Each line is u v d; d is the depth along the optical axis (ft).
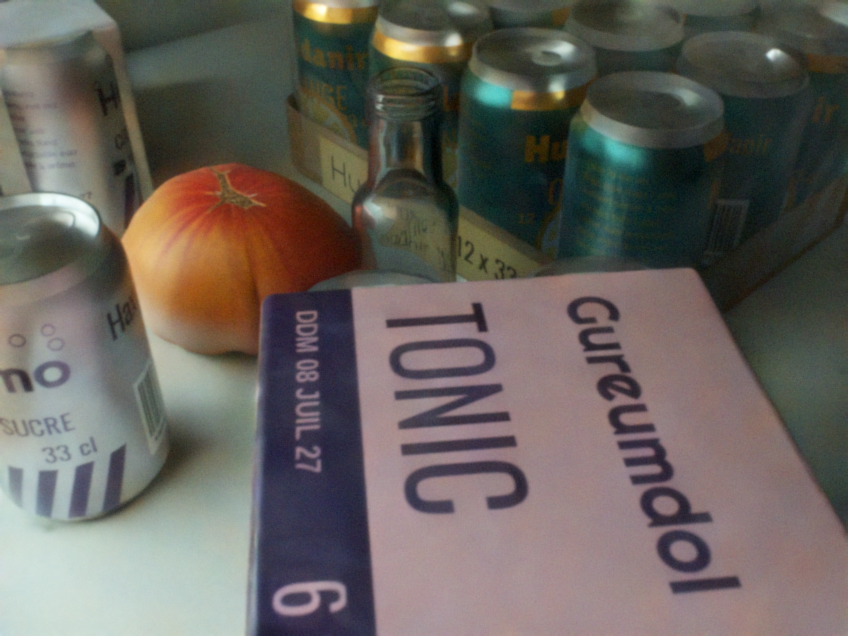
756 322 1.460
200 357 1.388
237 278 1.261
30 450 1.028
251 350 1.325
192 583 1.073
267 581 0.627
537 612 0.609
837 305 1.496
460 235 1.479
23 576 1.080
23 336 0.929
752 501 0.684
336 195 1.740
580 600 0.617
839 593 0.622
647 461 0.715
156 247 1.286
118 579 1.077
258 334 1.298
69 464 1.050
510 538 0.657
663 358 0.811
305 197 1.353
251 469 1.212
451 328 0.843
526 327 0.844
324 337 0.832
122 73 1.486
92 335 0.976
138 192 1.604
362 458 0.716
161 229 1.296
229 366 1.372
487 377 0.791
